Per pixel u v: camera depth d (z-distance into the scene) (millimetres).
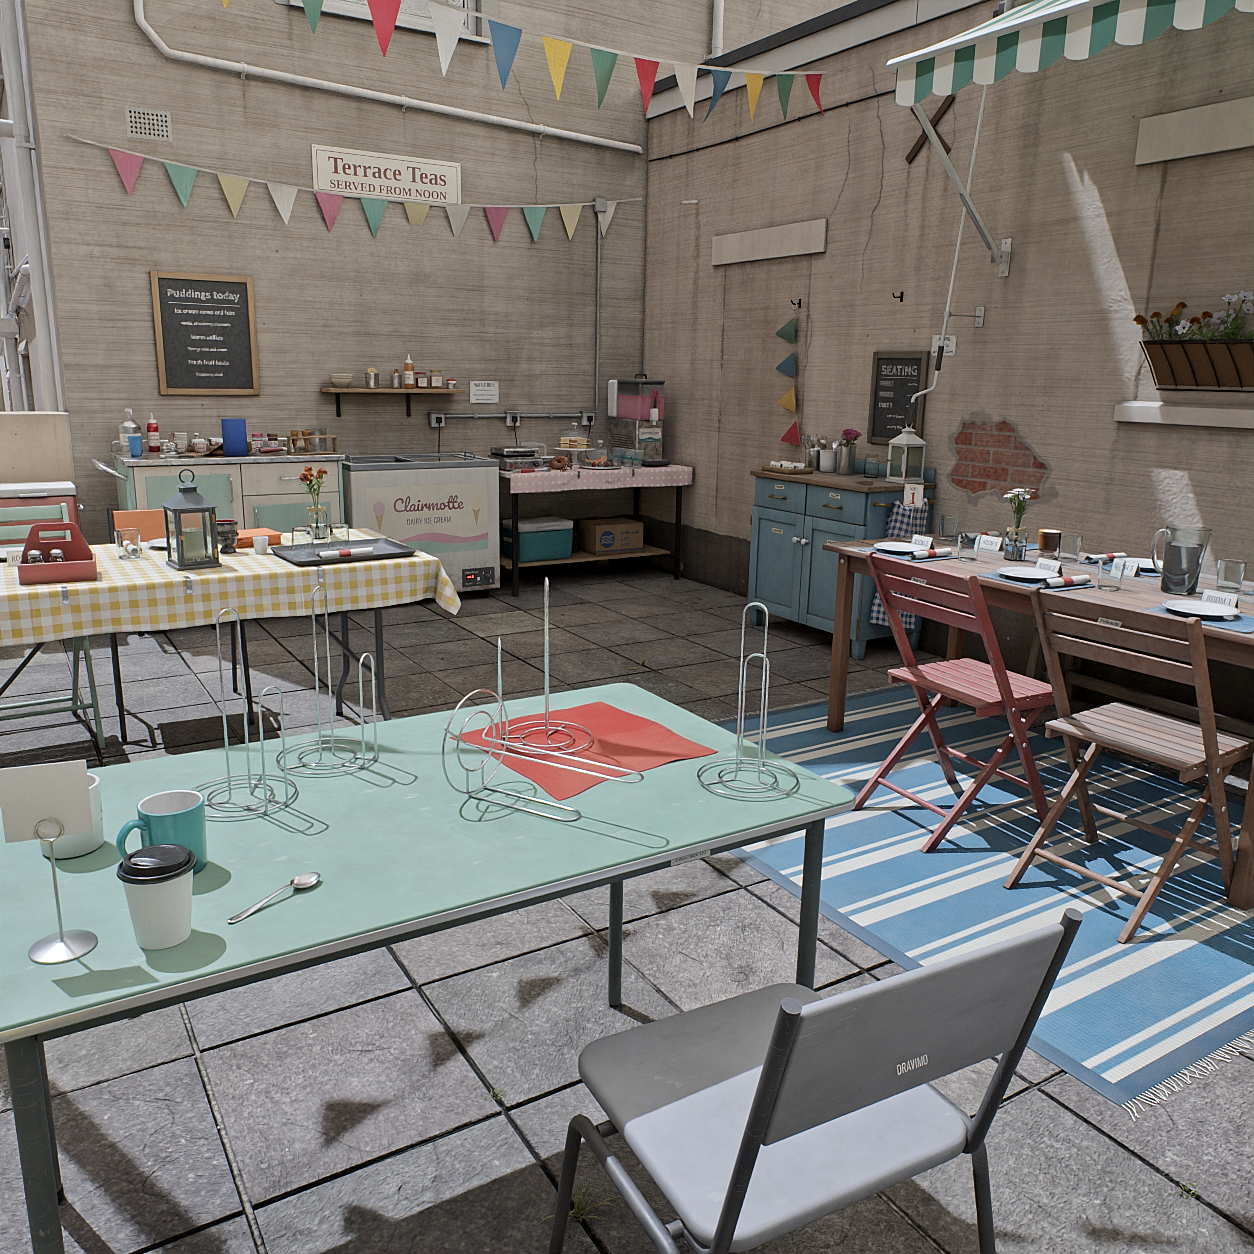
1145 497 4202
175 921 1157
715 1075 1383
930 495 5126
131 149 5360
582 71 6557
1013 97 4521
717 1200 1174
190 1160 1824
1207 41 3810
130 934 1187
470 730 1877
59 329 5380
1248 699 3939
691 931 2603
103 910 1238
